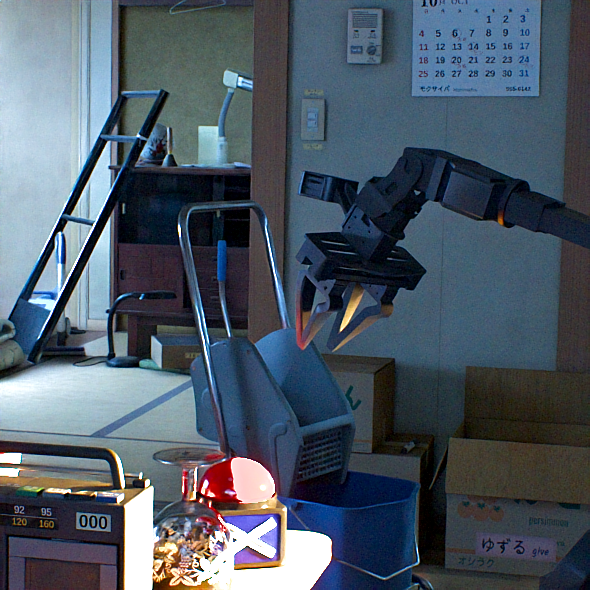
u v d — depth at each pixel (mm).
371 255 1456
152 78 8316
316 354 3411
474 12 4272
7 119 8505
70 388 6690
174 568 1573
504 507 4049
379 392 4179
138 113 8355
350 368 4161
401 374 4428
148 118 7404
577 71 4215
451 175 1368
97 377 6985
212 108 8257
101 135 7877
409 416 4436
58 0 8366
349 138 4391
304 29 4388
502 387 4323
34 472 5107
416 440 4233
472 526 4075
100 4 8294
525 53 4251
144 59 8315
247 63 8188
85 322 8493
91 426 5883
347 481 3445
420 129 4342
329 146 4407
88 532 1429
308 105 4401
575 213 1358
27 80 8454
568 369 4305
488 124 4297
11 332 7185
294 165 4436
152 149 7595
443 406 4410
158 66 8302
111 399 6451
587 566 1321
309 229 4446
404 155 1421
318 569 1752
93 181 8408
